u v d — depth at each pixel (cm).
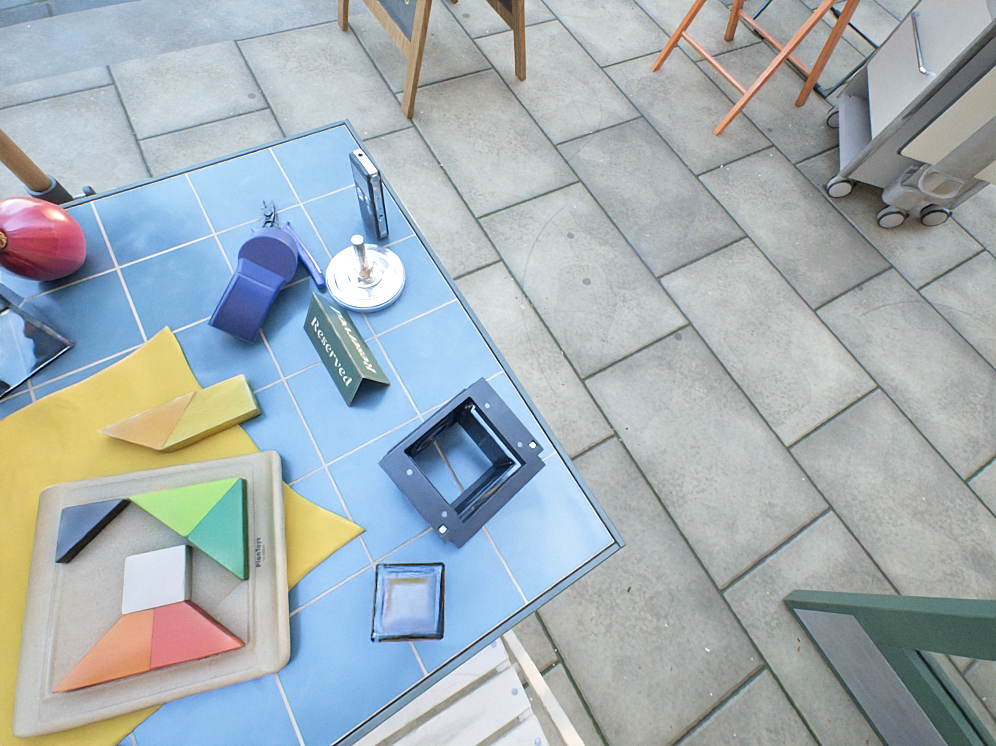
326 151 58.5
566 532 43.8
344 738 35.9
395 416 46.2
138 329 46.5
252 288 45.7
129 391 43.9
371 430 45.4
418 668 38.1
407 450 43.9
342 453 44.2
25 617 34.9
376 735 56.2
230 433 43.5
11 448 40.7
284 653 35.8
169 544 38.1
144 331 46.5
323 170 57.2
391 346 49.1
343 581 39.9
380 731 56.4
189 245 50.9
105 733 34.1
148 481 39.7
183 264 49.9
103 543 37.3
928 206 167.9
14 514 38.8
